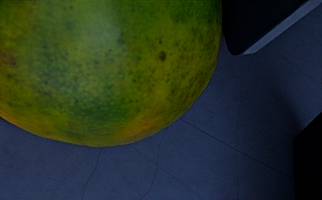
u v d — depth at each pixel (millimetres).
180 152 118
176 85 84
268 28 91
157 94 82
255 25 96
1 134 119
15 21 71
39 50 73
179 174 114
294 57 142
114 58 73
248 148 120
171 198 110
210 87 133
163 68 79
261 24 93
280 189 113
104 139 90
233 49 108
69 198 109
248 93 132
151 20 75
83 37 71
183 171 115
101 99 77
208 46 88
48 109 80
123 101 78
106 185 111
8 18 72
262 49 144
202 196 111
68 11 70
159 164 115
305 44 146
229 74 136
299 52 144
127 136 90
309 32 149
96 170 113
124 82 76
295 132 124
